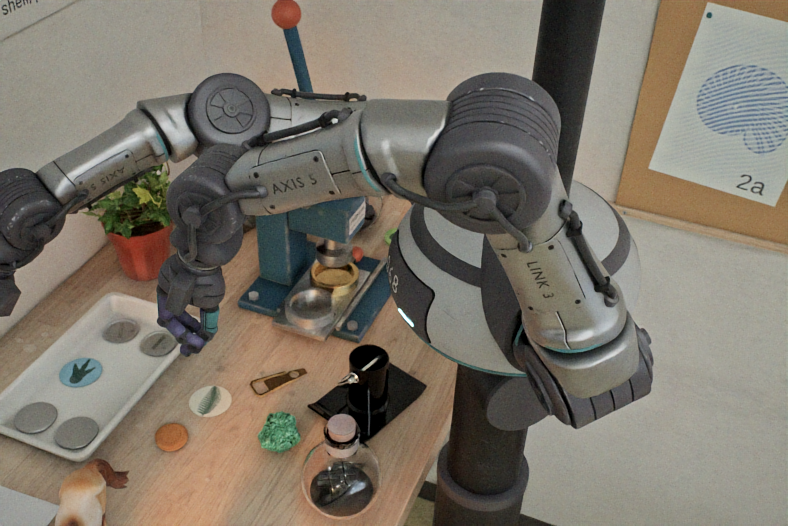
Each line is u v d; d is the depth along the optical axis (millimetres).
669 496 1938
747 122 1394
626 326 690
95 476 1039
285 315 1414
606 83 1461
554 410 733
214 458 1217
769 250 1518
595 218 853
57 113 1388
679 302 1647
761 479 1812
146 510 1147
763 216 1475
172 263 732
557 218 608
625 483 1967
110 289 1495
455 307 818
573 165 832
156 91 1622
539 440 1995
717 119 1410
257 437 1249
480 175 560
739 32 1323
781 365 1639
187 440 1241
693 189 1495
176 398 1303
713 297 1613
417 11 1517
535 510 2135
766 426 1731
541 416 968
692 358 1707
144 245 1452
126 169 899
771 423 1723
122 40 1492
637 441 1883
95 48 1432
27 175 866
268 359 1374
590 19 735
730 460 1815
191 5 1656
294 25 1280
